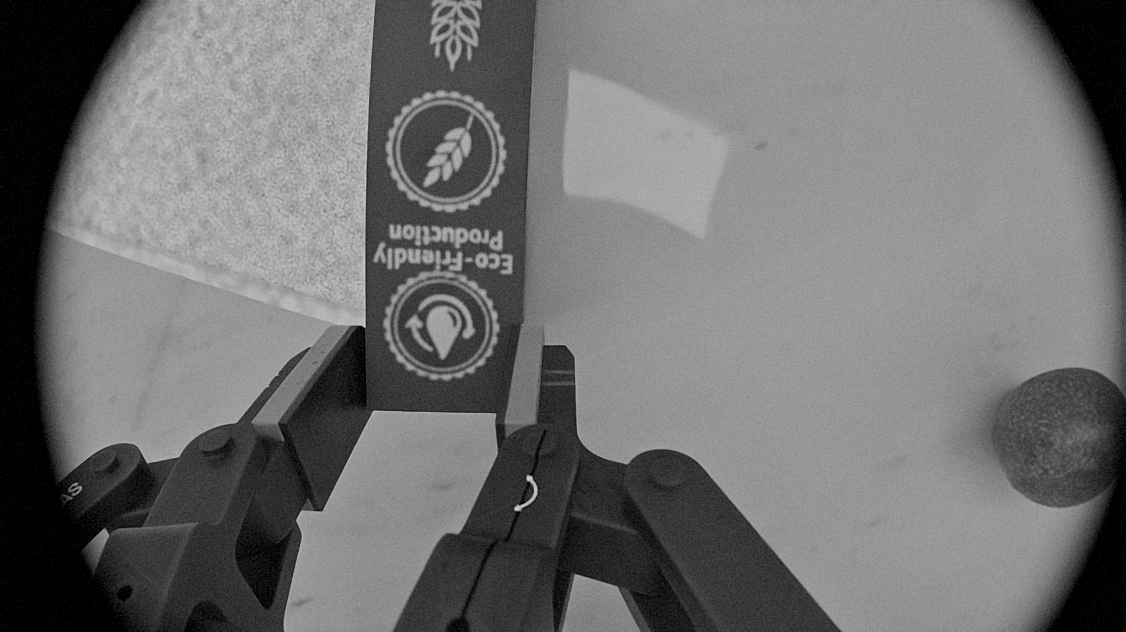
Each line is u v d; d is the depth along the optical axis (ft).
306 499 0.277
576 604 0.873
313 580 0.857
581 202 0.781
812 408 0.835
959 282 0.812
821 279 0.806
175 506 0.192
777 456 0.845
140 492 0.212
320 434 0.289
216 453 0.220
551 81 0.756
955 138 0.779
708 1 0.744
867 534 0.870
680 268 0.799
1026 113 0.775
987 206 0.796
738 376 0.824
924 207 0.794
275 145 0.744
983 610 0.907
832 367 0.826
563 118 0.764
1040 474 0.647
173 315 0.788
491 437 0.828
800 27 0.752
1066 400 0.630
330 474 0.300
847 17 0.750
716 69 0.759
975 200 0.794
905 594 0.892
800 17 0.749
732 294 0.806
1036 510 0.879
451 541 0.170
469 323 0.355
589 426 0.830
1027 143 0.782
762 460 0.845
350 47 0.727
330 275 0.773
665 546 0.187
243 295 0.774
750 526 0.195
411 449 0.828
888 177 0.786
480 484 0.839
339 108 0.740
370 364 0.351
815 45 0.756
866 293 0.811
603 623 0.880
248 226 0.759
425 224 0.341
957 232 0.801
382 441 0.825
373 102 0.323
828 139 0.776
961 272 0.810
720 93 0.764
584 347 0.812
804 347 0.820
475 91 0.331
